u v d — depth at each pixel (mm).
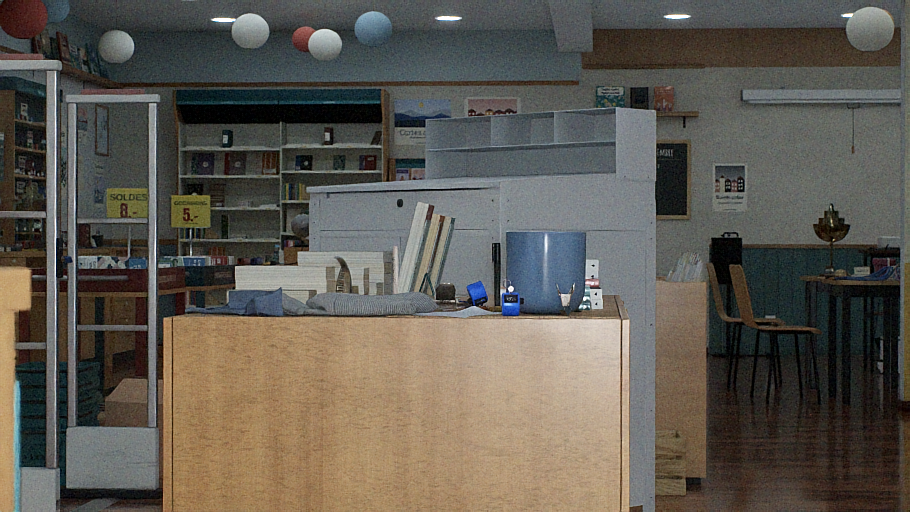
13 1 12227
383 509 3621
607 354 3587
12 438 1330
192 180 16905
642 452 5937
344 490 3626
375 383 3621
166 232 16945
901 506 6850
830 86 16489
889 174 16453
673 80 16593
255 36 12680
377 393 3621
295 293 4053
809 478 7676
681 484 7113
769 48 16528
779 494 7177
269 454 3637
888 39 12770
